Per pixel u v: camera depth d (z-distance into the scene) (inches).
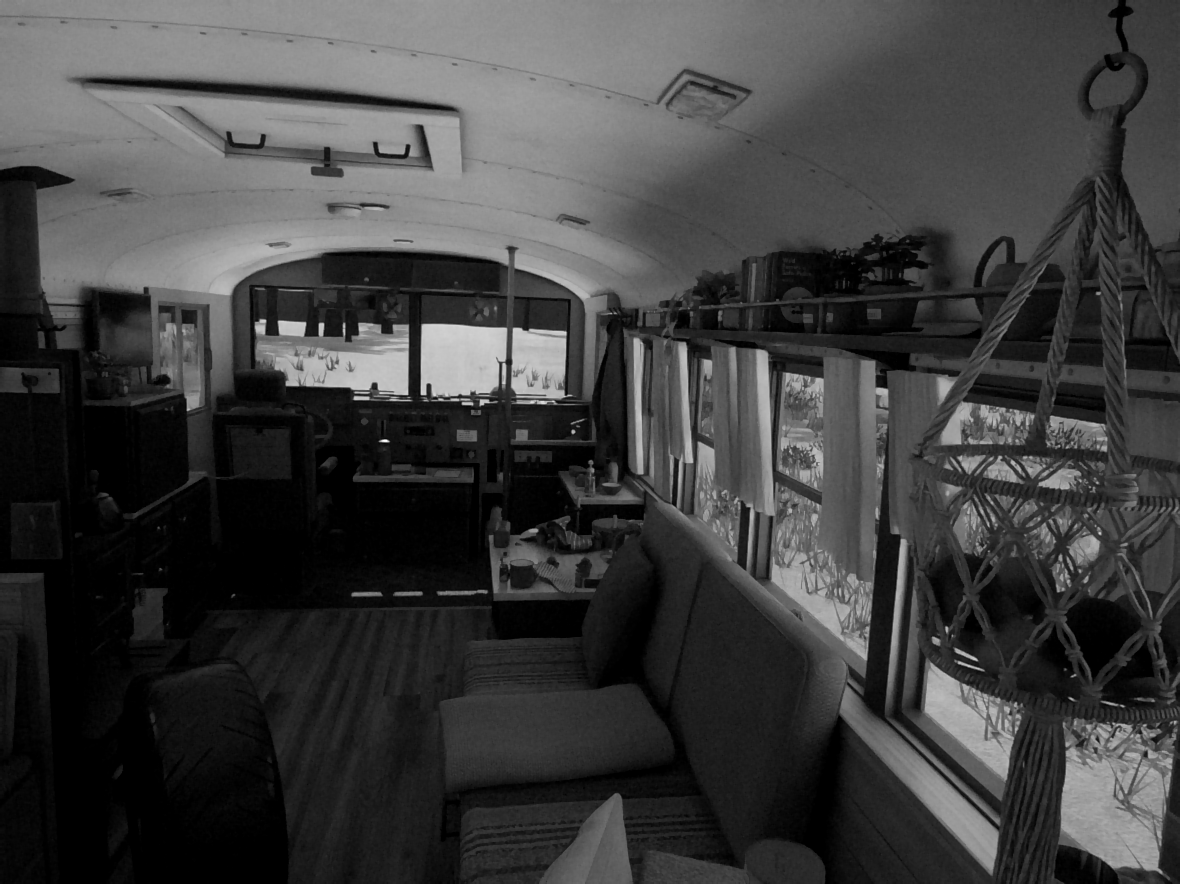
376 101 61.92
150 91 57.95
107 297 127.89
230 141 74.79
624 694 83.51
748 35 38.64
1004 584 30.37
